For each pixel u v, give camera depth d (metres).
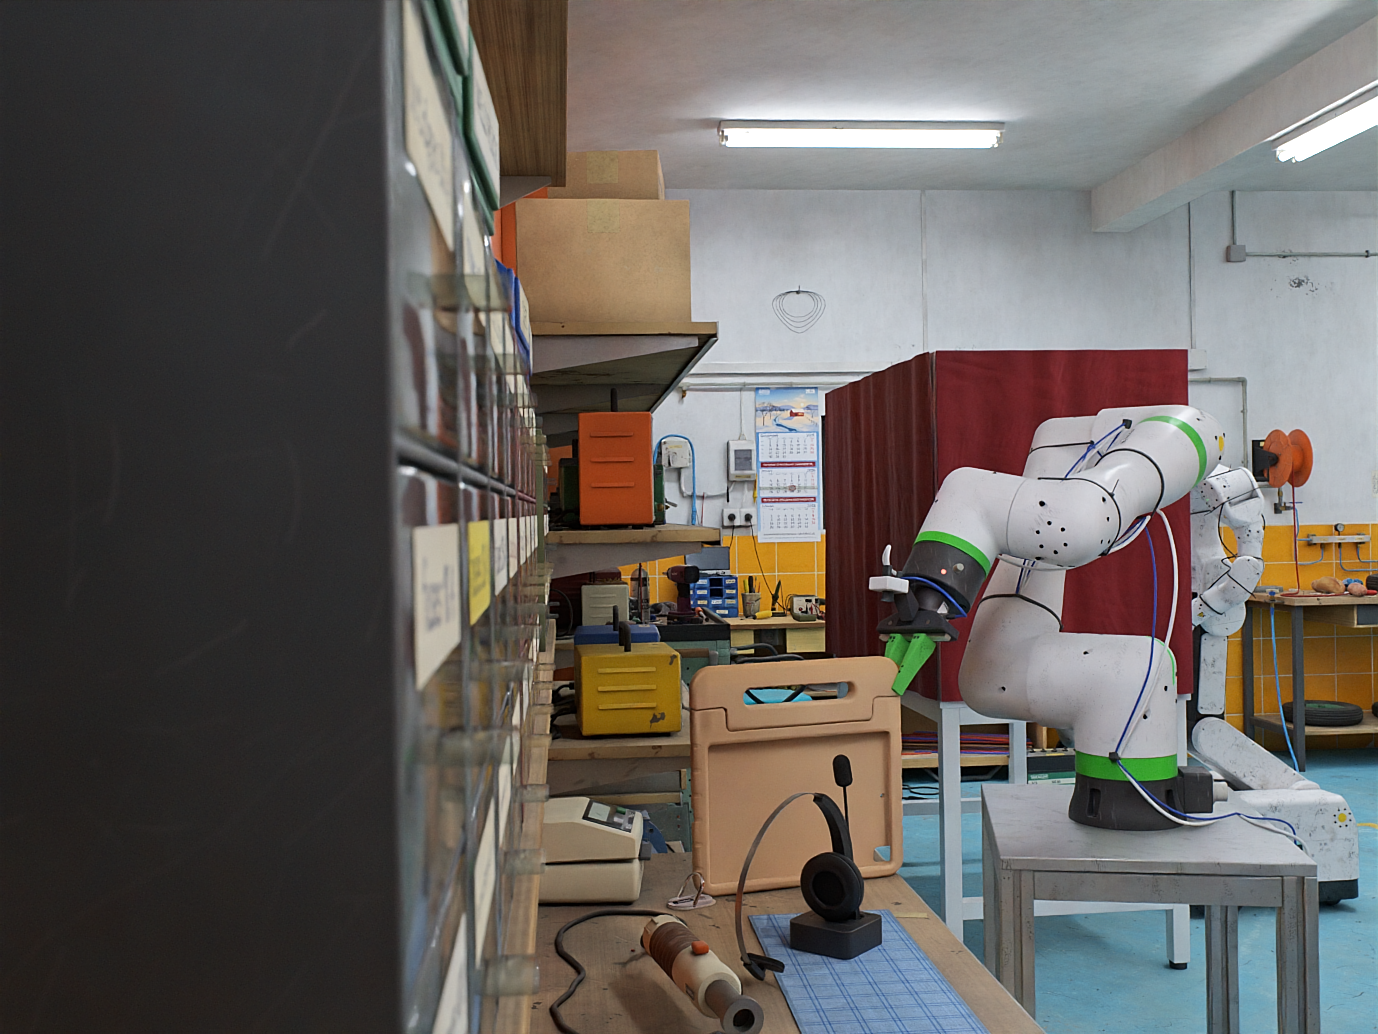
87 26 0.169
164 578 0.170
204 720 0.170
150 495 0.170
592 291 2.055
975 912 3.887
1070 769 6.406
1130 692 1.841
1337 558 7.407
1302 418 7.397
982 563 1.770
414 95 0.201
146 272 0.170
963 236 7.234
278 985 0.171
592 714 2.064
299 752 0.171
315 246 0.171
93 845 0.169
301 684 0.171
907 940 1.464
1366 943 4.159
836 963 1.394
